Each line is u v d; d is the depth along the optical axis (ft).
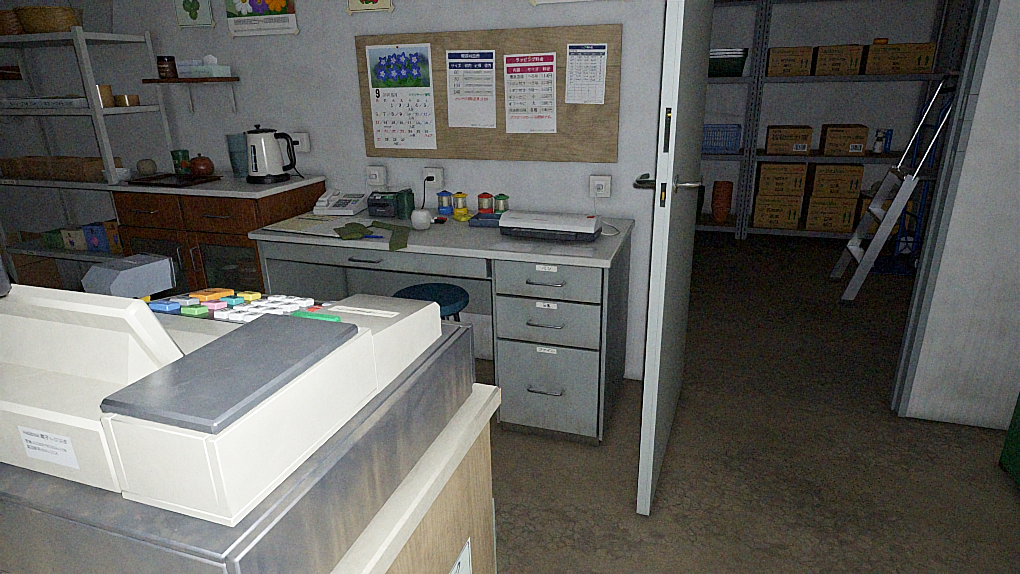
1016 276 6.598
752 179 14.917
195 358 1.660
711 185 16.834
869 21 14.458
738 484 6.302
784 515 5.849
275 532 1.456
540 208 8.126
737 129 14.879
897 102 14.802
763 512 5.895
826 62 13.871
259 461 1.498
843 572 5.173
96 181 9.071
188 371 1.586
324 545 1.661
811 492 6.160
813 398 7.927
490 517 2.912
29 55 10.200
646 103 7.258
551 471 6.571
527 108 7.689
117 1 9.264
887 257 13.706
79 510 1.503
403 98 8.196
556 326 6.405
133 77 9.637
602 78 7.275
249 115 9.156
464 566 2.615
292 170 9.226
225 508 1.418
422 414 2.190
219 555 1.354
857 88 14.977
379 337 2.007
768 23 13.740
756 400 7.906
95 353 1.706
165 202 8.255
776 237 15.640
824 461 6.645
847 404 7.768
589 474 6.509
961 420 7.261
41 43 8.948
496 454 6.886
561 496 6.177
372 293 9.309
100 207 10.822
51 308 1.698
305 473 1.627
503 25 7.506
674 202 5.073
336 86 8.524
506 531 5.717
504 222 6.981
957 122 6.440
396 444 2.016
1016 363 6.873
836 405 7.750
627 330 8.288
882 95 14.855
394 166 8.636
